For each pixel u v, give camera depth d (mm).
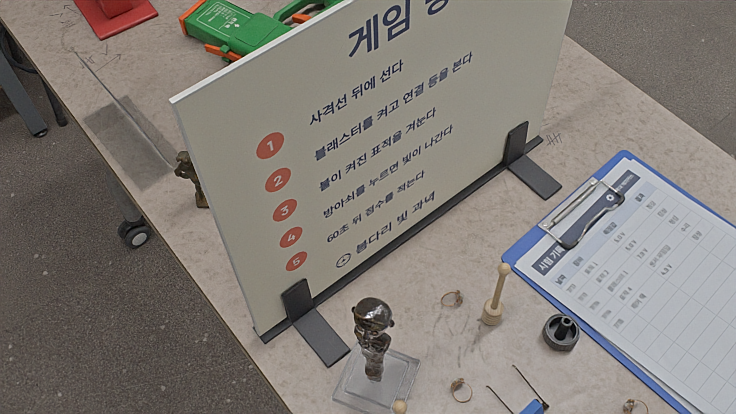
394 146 681
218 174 537
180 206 856
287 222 645
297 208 640
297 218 652
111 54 998
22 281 1624
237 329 768
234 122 511
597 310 763
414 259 809
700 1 2069
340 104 580
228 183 552
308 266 726
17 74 1978
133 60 991
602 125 908
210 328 1549
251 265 653
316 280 758
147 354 1520
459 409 715
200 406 1456
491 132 801
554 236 811
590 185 853
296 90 533
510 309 773
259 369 743
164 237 833
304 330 759
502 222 833
